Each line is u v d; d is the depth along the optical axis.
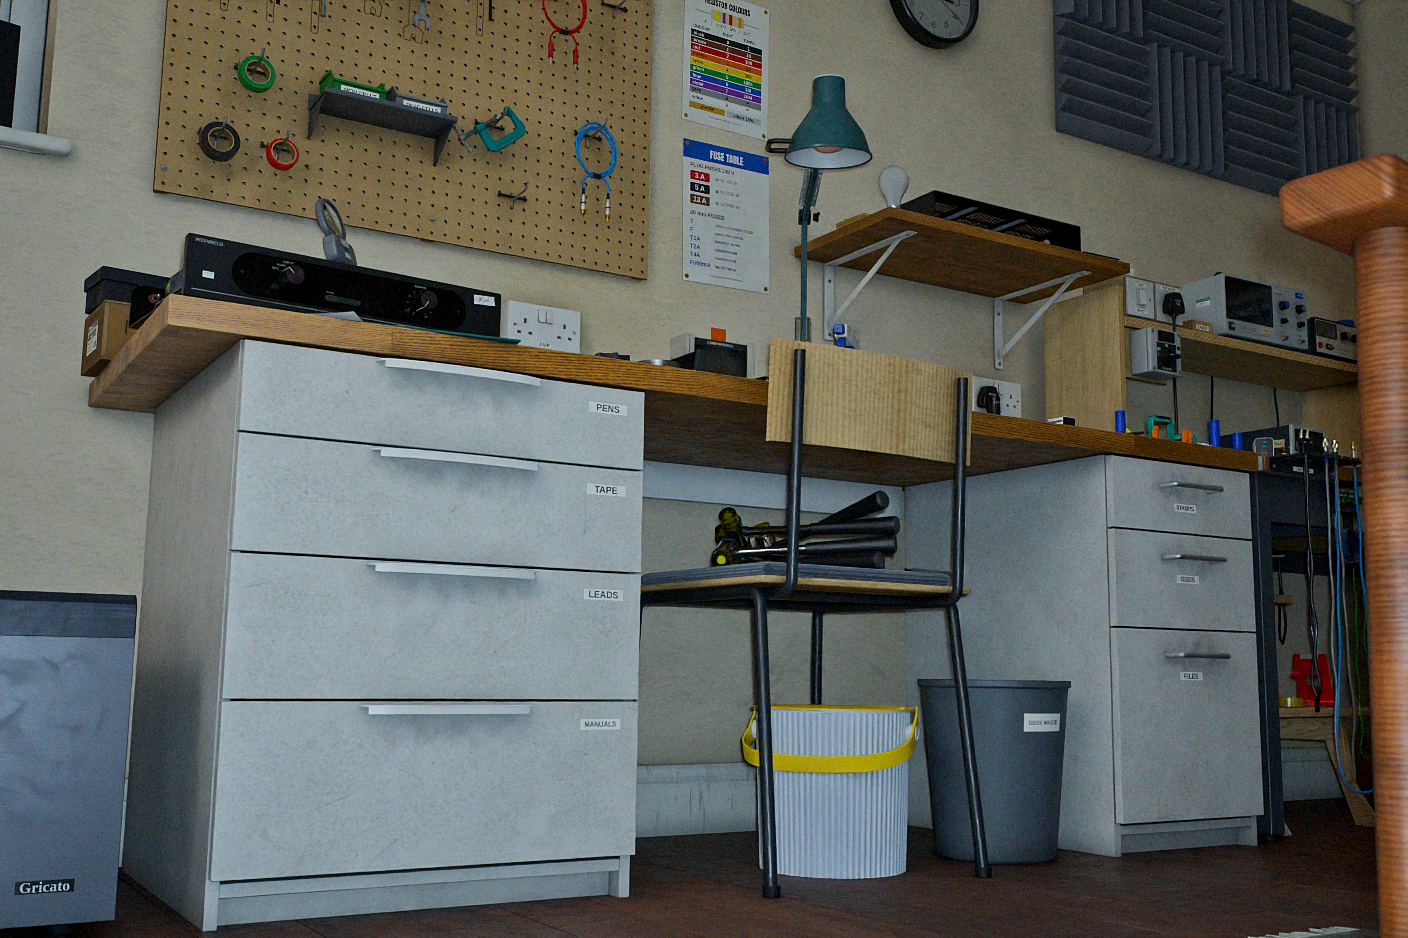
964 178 3.226
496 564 1.823
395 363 1.759
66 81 2.208
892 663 2.948
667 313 2.753
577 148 2.610
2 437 2.100
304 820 1.655
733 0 2.928
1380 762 0.801
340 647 1.702
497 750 1.793
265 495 1.675
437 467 1.795
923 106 3.184
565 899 1.860
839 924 1.703
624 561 1.923
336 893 1.712
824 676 2.851
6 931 1.584
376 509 1.746
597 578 1.898
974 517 2.753
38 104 2.333
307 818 1.657
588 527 1.900
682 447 2.474
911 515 2.919
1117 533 2.449
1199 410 3.571
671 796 2.615
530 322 2.545
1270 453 2.775
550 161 2.627
